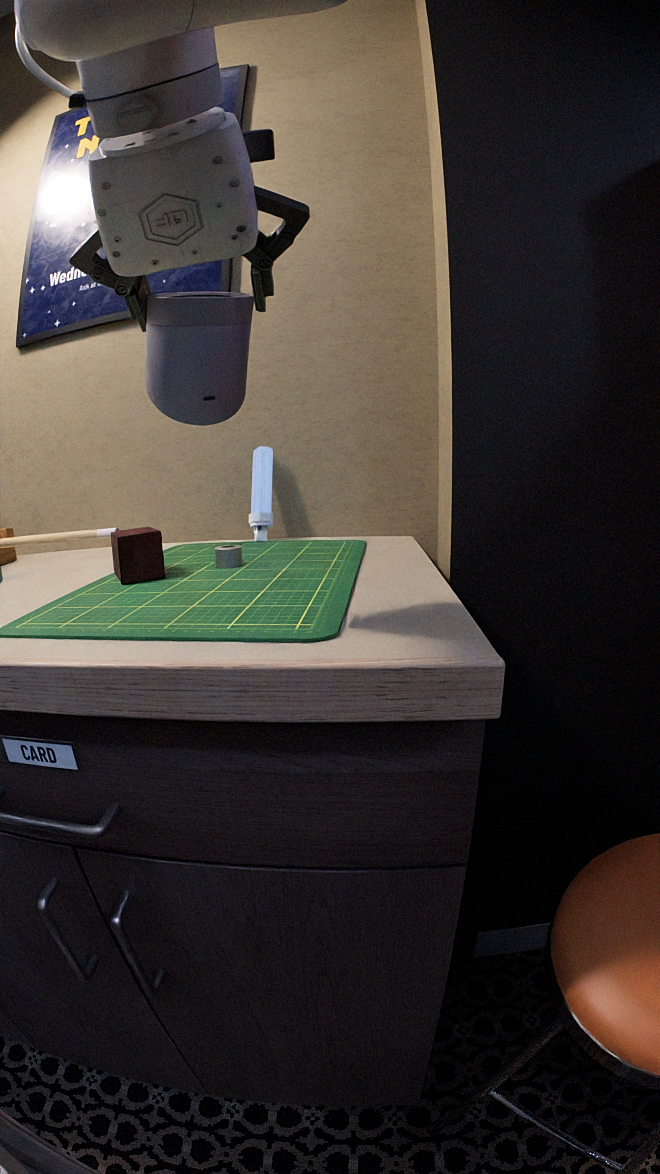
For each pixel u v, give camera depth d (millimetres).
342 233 659
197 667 299
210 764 351
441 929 409
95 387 731
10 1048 612
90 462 773
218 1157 506
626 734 809
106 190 186
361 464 786
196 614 392
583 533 701
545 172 517
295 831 369
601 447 661
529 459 669
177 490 794
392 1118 612
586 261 568
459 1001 873
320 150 599
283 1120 602
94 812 368
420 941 414
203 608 408
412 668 299
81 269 253
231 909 400
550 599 733
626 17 327
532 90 453
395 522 816
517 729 800
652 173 497
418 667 299
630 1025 293
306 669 299
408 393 750
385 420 764
